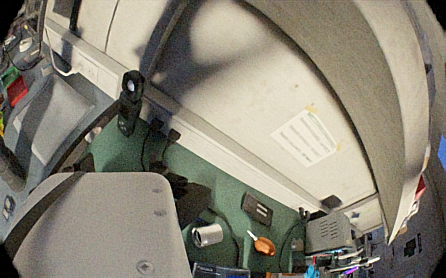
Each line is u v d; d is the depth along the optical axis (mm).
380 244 1287
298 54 248
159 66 324
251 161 443
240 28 239
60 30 190
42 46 176
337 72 111
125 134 325
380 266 970
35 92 163
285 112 349
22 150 109
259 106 355
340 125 330
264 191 518
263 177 459
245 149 455
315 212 590
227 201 427
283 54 257
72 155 324
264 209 494
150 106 351
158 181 82
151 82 360
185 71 326
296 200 530
